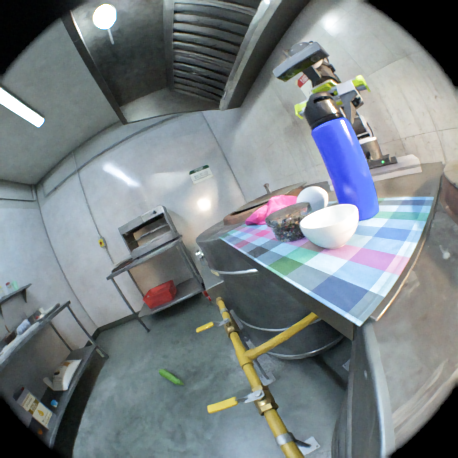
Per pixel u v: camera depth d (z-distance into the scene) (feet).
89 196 6.525
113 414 1.945
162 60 2.488
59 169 5.834
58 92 2.211
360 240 0.549
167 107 3.829
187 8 0.839
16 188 3.731
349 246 0.560
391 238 0.428
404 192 0.649
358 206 0.660
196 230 7.820
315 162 3.032
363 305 0.298
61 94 2.410
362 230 0.603
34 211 5.207
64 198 6.151
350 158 0.594
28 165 3.805
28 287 3.435
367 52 0.597
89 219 6.650
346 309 0.323
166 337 5.176
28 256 4.170
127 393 2.783
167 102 3.802
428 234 0.302
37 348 2.552
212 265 2.546
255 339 2.736
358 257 0.470
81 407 1.879
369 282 0.346
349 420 0.225
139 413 2.101
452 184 0.202
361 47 0.598
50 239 6.116
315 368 2.210
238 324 3.132
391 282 0.289
